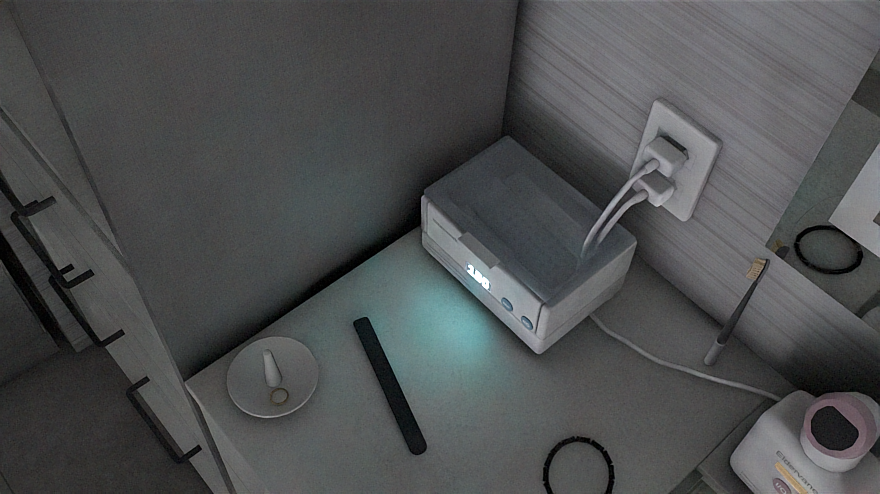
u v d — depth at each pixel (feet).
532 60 3.266
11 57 3.161
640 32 2.762
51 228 3.922
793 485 2.613
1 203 4.630
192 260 2.729
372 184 3.155
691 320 3.241
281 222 2.922
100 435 5.517
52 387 5.695
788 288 2.864
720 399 3.058
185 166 2.436
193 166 2.458
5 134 3.265
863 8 2.149
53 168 2.891
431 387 3.042
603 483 2.865
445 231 3.117
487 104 3.347
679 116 2.795
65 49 1.943
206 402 2.978
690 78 2.702
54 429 5.530
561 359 3.125
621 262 3.045
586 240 2.953
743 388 3.064
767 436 2.609
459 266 3.194
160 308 2.777
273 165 2.697
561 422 2.984
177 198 2.499
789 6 2.302
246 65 2.345
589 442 2.926
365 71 2.708
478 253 2.949
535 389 3.052
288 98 2.545
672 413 3.020
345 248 3.317
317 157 2.825
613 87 2.997
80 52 1.973
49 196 3.260
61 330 5.830
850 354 2.810
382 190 3.229
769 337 3.068
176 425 4.469
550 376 3.084
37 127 2.972
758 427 2.639
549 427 2.972
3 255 6.273
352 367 3.075
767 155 2.629
